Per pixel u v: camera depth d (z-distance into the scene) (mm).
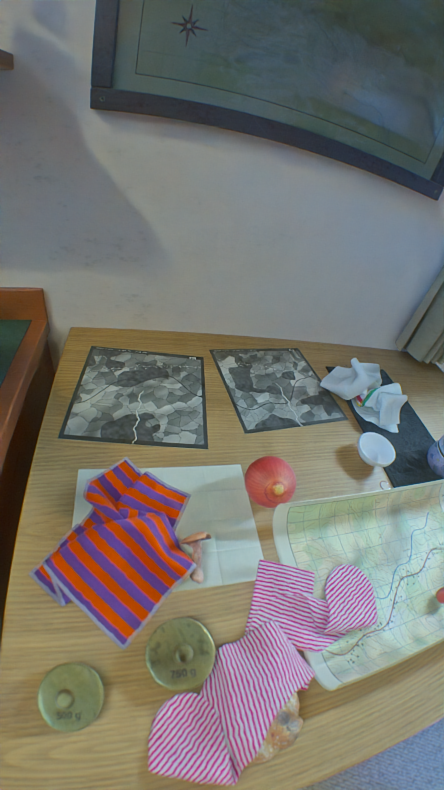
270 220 529
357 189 500
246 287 628
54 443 420
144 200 469
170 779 192
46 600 283
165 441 462
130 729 217
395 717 248
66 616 277
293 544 386
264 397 576
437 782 641
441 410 678
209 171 451
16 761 174
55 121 353
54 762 182
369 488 474
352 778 667
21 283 529
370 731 238
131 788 181
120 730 215
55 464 398
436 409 676
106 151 401
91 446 430
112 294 587
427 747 733
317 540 395
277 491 360
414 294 705
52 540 329
